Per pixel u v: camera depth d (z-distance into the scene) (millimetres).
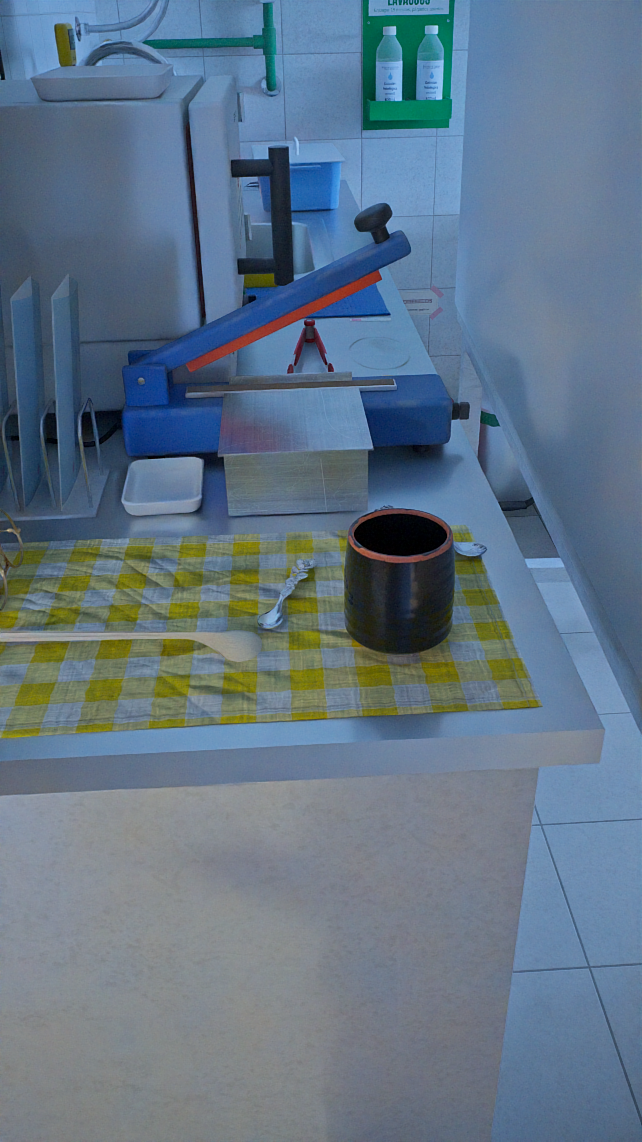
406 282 2689
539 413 1159
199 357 958
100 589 769
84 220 961
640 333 791
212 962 710
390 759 615
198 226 977
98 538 845
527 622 718
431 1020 763
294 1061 781
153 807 625
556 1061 1350
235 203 1048
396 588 637
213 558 809
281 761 611
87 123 915
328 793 627
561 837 1710
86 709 638
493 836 657
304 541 831
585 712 626
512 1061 1351
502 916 702
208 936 695
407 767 619
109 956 700
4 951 690
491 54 1409
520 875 680
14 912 670
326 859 660
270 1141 841
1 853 639
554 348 1079
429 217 2601
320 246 1833
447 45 2385
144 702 643
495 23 1373
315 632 711
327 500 872
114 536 848
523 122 1208
